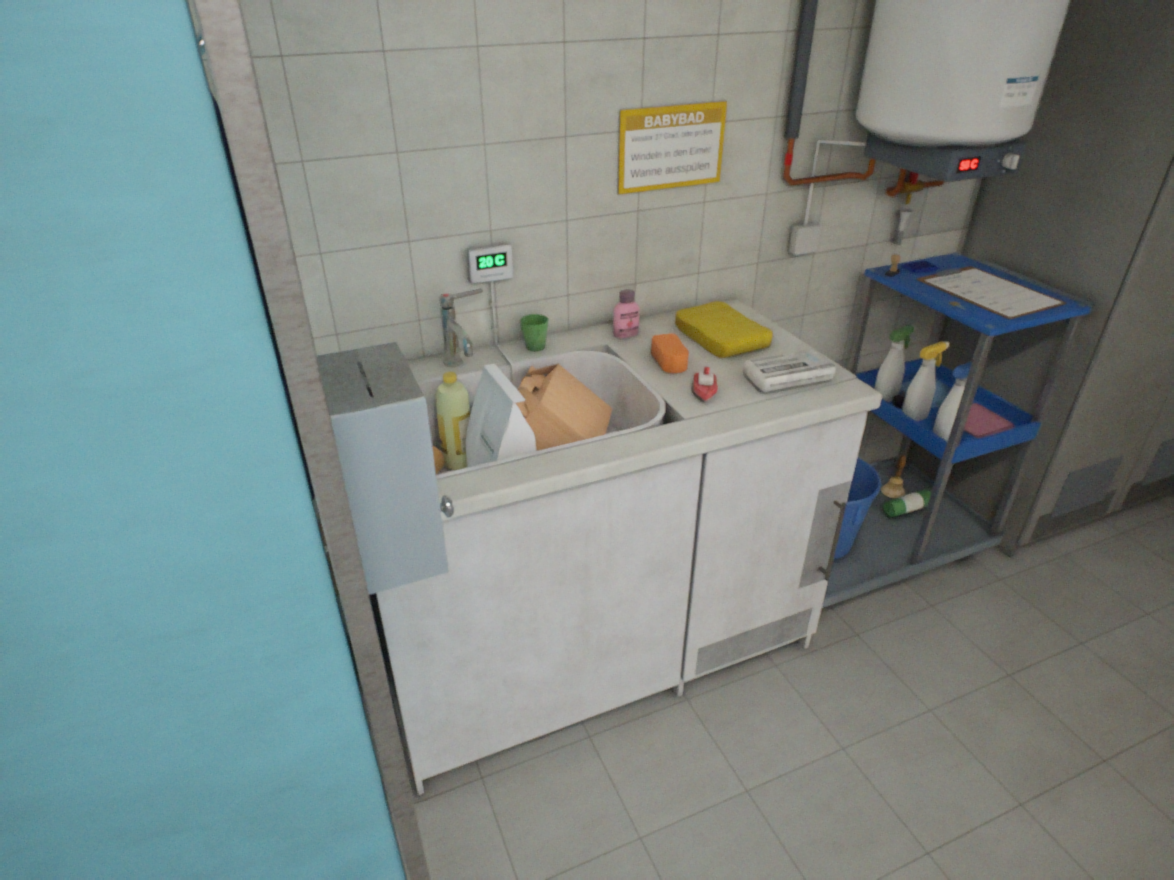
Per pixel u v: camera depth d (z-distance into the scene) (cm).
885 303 251.2
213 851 86.1
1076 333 211.4
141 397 57.9
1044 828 182.1
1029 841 179.5
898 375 241.6
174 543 65.0
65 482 58.8
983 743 201.4
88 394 56.2
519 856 176.8
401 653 160.2
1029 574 255.3
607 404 194.1
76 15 45.3
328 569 72.9
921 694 214.6
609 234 197.5
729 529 183.0
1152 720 207.3
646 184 193.8
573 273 199.0
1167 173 192.0
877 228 233.3
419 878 104.0
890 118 182.0
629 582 178.1
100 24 45.9
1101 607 242.5
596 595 175.8
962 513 262.0
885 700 213.0
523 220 186.1
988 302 208.4
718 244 212.7
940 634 233.2
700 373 176.6
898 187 217.3
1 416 54.6
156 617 68.0
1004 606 243.0
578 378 199.0
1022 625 236.2
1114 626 235.8
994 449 223.8
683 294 216.6
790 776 193.6
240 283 56.6
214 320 57.2
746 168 204.0
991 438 220.2
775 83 194.7
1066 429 232.4
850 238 231.0
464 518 148.7
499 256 185.6
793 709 210.5
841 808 186.4
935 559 239.6
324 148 160.3
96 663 67.9
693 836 180.6
